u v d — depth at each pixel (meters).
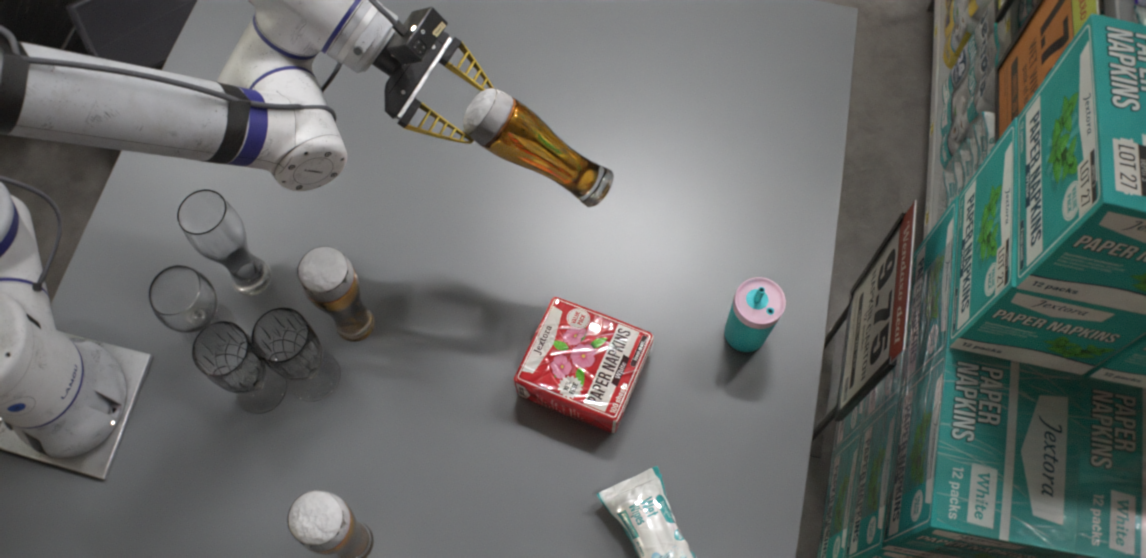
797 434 1.409
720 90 1.671
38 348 1.197
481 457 1.395
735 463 1.391
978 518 1.356
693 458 1.394
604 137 1.628
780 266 1.526
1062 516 1.354
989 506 1.363
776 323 1.372
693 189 1.585
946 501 1.368
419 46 1.110
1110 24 1.122
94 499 1.361
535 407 1.427
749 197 1.579
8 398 1.179
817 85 1.677
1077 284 1.192
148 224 1.560
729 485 1.377
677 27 1.730
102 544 1.332
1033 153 1.262
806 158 1.612
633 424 1.416
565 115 1.648
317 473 1.383
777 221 1.560
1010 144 1.361
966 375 1.451
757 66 1.693
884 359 1.622
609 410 1.347
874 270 1.847
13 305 1.179
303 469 1.385
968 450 1.400
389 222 1.560
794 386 1.440
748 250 1.538
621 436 1.408
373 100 1.663
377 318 1.488
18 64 0.844
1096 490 1.370
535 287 1.510
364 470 1.386
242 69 1.190
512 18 1.739
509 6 1.752
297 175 1.154
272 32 1.155
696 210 1.569
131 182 1.595
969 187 1.532
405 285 1.512
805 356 1.461
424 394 1.436
